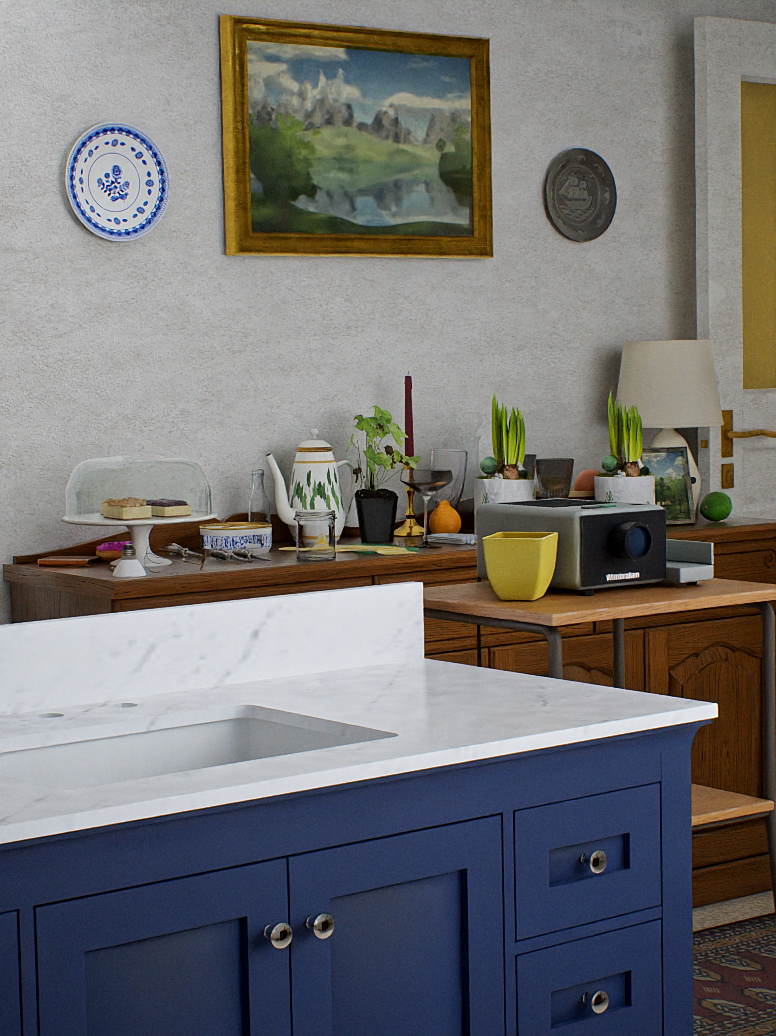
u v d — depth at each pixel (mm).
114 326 4402
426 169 4809
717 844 4870
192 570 4067
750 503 5281
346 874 2210
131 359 4429
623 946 2469
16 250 4264
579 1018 2440
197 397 4526
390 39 4724
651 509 3053
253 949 2141
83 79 4332
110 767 2475
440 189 4835
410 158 4782
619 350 5217
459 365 4931
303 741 2510
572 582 2987
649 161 5244
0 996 1964
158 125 4438
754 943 4524
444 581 4374
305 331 4678
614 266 5194
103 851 2024
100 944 2029
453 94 4843
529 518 3055
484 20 4923
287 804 2152
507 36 4965
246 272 4582
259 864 2140
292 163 4599
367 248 4713
